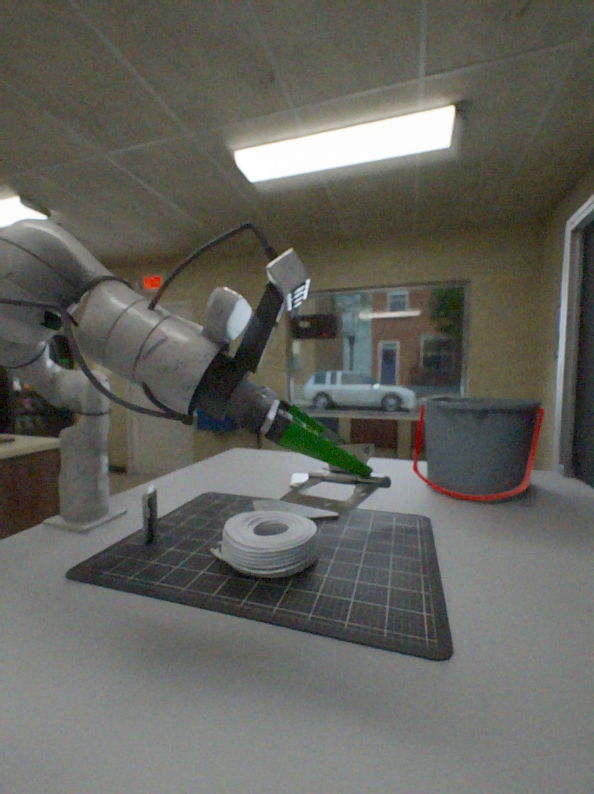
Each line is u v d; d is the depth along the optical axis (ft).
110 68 5.088
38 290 0.913
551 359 9.214
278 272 0.858
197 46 4.746
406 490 3.374
